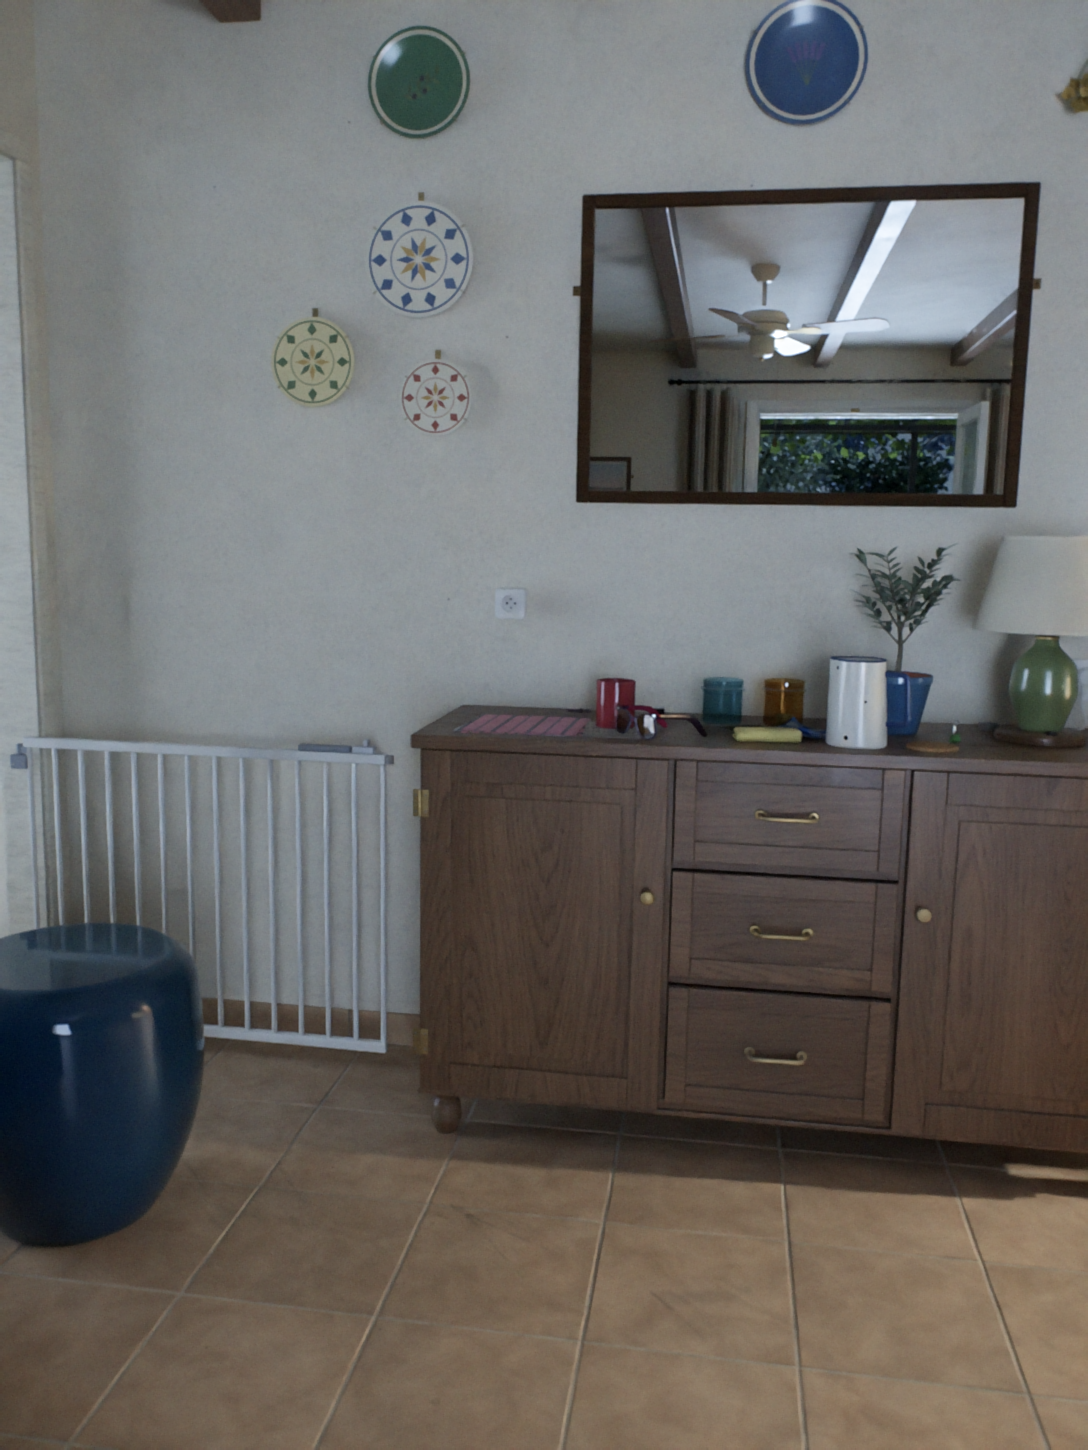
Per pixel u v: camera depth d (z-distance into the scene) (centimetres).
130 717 290.8
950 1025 224.0
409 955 288.4
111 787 279.6
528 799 230.6
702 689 253.1
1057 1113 223.6
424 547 273.3
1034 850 217.0
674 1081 233.9
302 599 279.7
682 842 226.7
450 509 271.1
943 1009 224.1
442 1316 188.7
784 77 246.2
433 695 278.0
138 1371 175.0
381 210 263.9
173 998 205.6
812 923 225.7
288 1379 173.8
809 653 263.2
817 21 243.4
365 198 264.1
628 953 232.2
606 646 270.0
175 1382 172.8
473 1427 165.0
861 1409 169.8
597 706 243.5
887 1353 181.8
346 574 277.1
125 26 266.9
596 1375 175.8
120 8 266.5
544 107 255.4
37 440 276.0
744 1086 232.4
